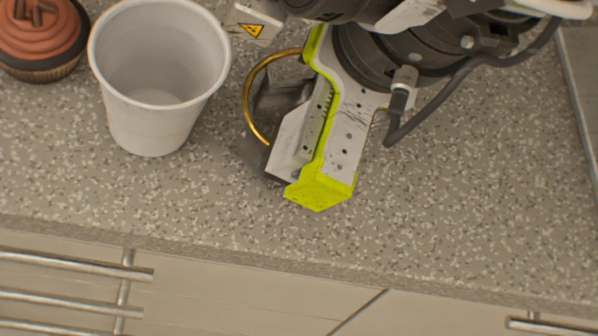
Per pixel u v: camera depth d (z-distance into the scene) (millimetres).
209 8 701
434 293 682
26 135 641
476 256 664
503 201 684
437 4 413
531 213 684
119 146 649
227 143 664
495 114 709
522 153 701
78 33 631
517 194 688
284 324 1015
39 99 652
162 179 646
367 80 513
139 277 729
